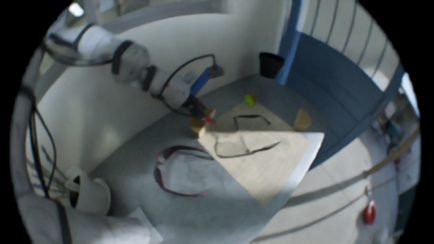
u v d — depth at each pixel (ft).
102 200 0.854
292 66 2.169
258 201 1.010
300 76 2.150
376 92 0.669
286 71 2.384
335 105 1.753
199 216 0.959
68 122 0.611
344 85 1.310
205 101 1.690
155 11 0.584
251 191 1.059
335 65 1.241
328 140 2.324
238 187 1.086
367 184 3.160
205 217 0.955
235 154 1.253
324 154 2.583
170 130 1.429
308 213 3.122
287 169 1.154
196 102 1.153
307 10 0.811
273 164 1.188
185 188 1.085
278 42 1.848
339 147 2.061
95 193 0.769
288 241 2.737
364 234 1.823
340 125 1.856
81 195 0.564
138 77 0.748
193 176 1.144
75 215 0.256
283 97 1.788
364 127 1.246
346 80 1.208
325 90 1.809
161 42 0.840
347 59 0.918
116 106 0.997
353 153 4.211
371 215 2.075
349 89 1.248
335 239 2.347
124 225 0.596
